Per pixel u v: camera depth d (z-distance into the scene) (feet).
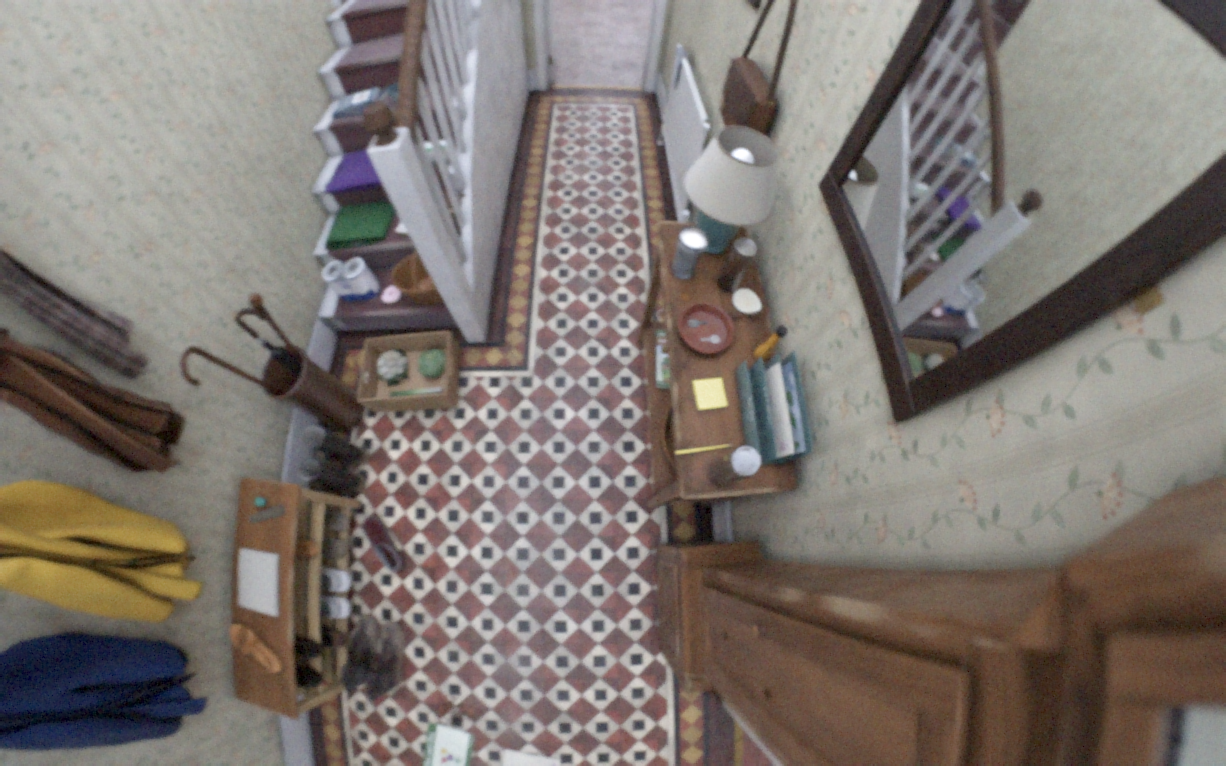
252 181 3.592
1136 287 0.638
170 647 1.873
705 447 3.147
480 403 5.773
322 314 5.472
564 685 4.422
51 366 1.139
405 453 5.406
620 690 4.443
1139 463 0.654
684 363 3.403
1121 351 0.742
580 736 4.152
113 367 1.874
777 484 3.069
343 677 3.686
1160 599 0.230
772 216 3.598
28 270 0.970
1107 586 0.338
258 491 3.567
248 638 2.890
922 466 1.803
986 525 1.330
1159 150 0.454
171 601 2.053
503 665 4.459
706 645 3.024
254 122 3.352
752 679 2.083
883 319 2.065
